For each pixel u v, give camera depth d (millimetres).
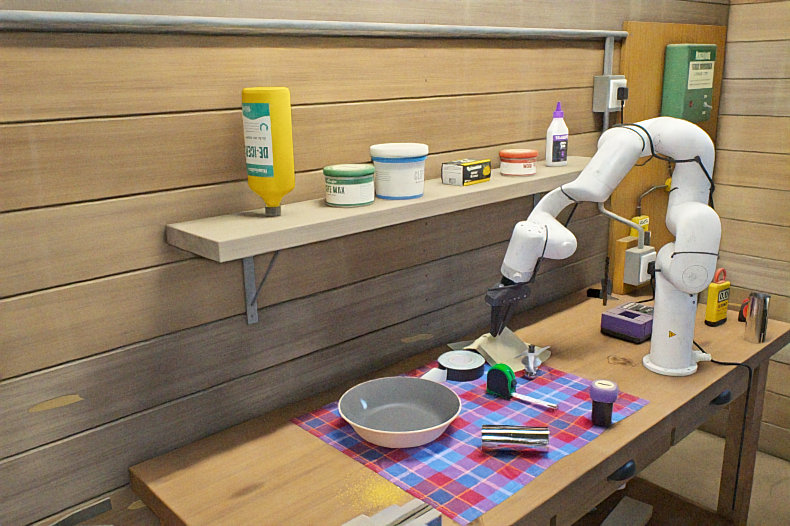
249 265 1452
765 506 2621
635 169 2429
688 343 1686
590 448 1380
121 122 1225
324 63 1491
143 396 1351
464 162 1680
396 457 1361
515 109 1954
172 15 1251
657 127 1606
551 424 1474
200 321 1405
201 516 1196
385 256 1720
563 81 2081
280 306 1532
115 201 1245
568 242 1638
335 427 1482
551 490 1246
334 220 1332
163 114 1277
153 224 1301
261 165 1316
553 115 1922
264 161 1311
